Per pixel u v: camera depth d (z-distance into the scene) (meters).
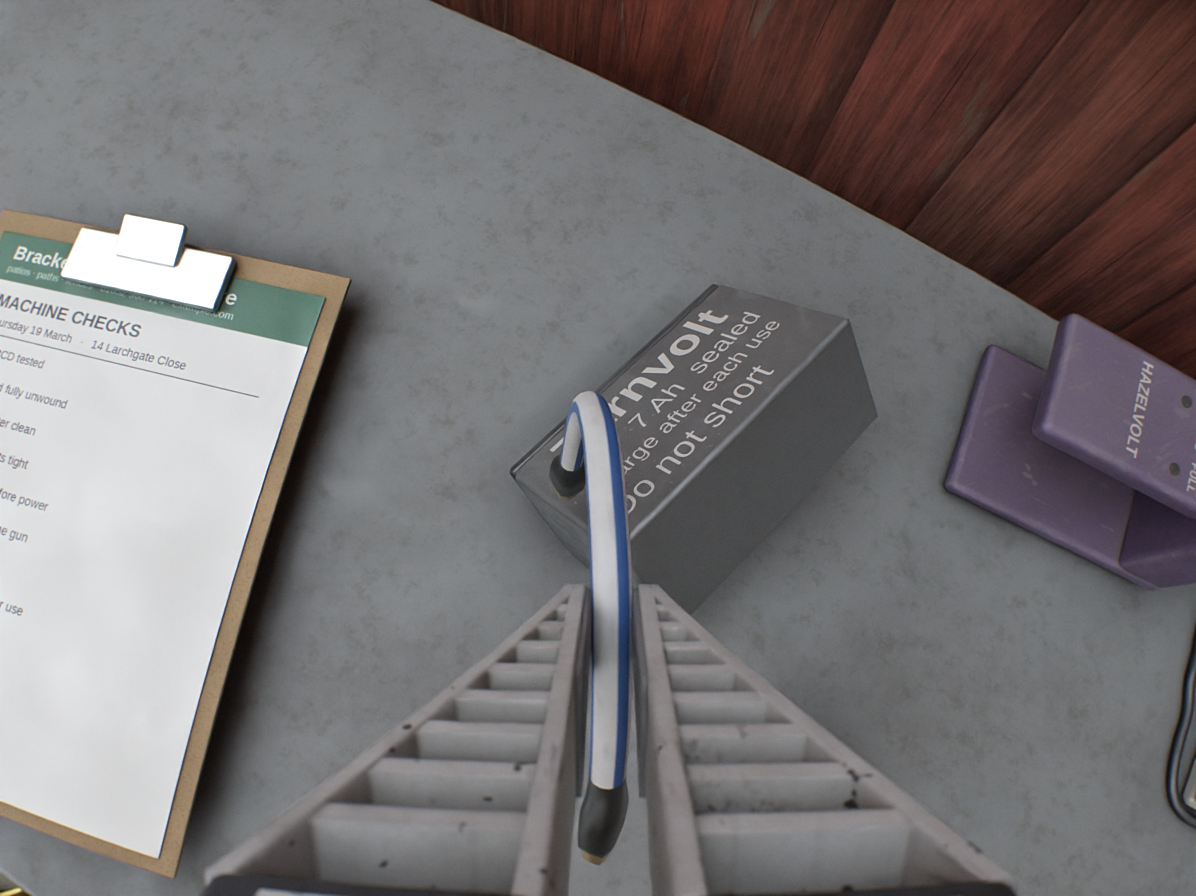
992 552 0.444
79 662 0.368
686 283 0.473
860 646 0.425
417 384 0.446
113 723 0.362
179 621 0.377
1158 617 0.440
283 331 0.419
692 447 0.340
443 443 0.439
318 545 0.420
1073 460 0.447
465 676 0.109
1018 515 0.437
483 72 0.503
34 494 0.387
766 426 0.343
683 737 0.091
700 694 0.103
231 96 0.488
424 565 0.421
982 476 0.440
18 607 0.372
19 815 0.347
